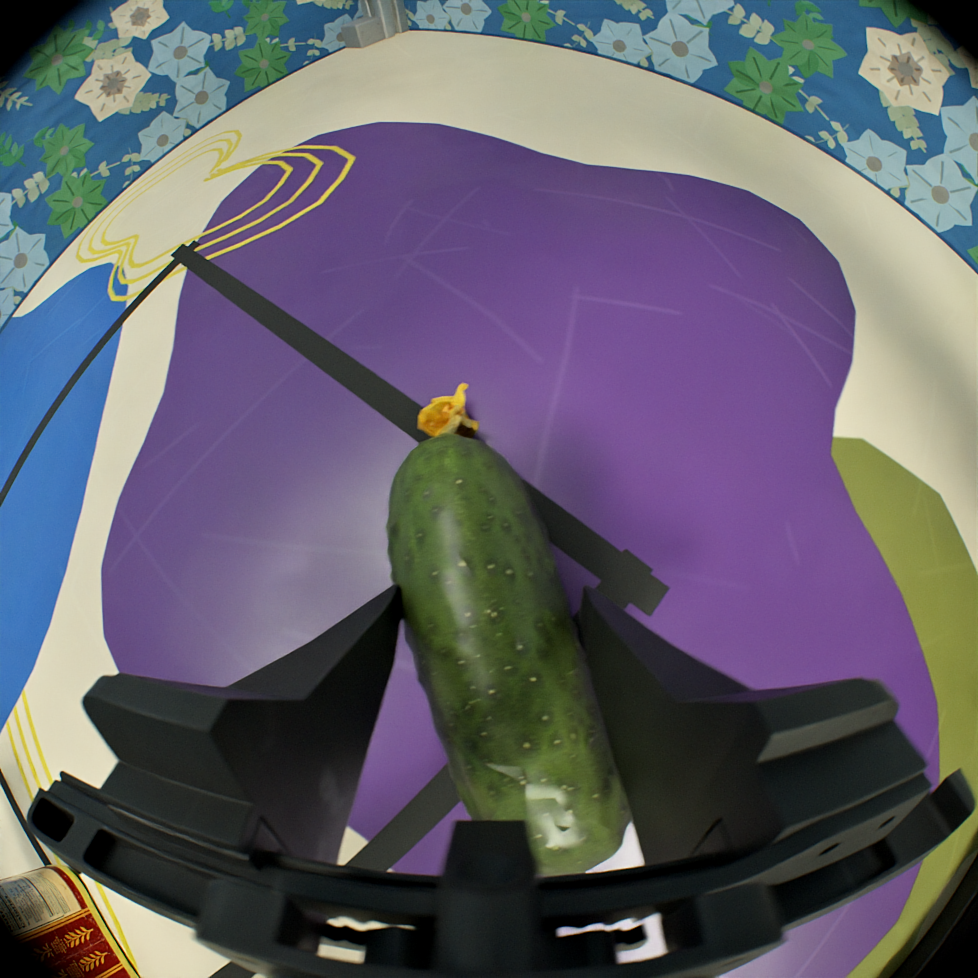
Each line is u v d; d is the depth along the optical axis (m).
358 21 0.314
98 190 0.260
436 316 0.189
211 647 0.152
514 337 0.183
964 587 0.135
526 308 0.187
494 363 0.180
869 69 0.141
